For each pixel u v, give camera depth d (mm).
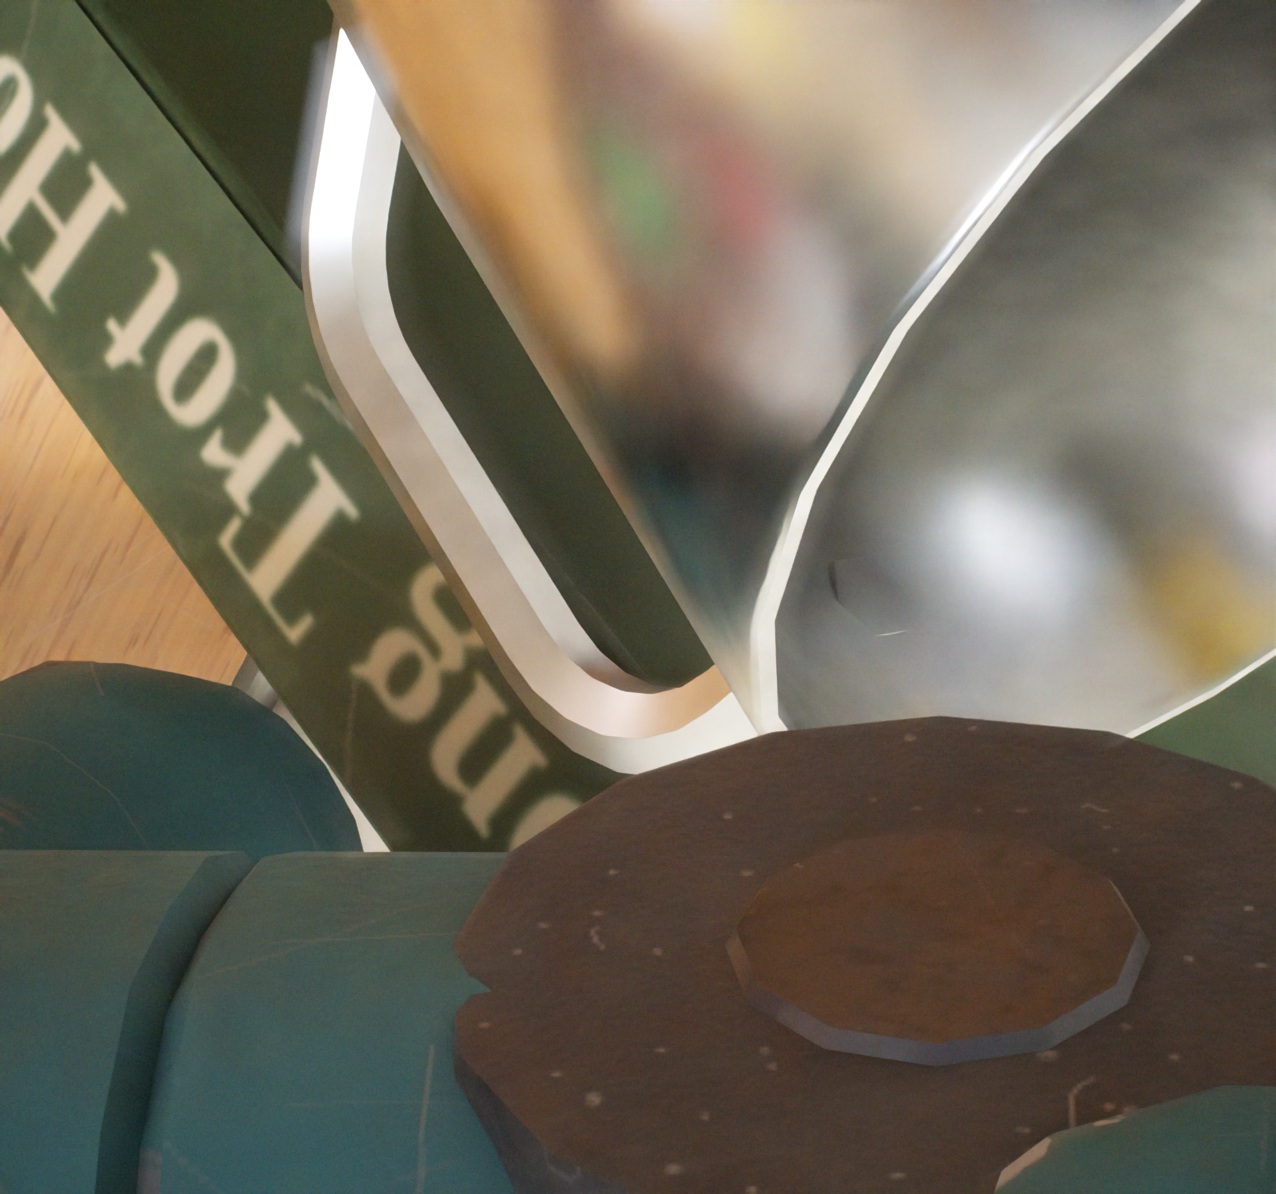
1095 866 94
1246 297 189
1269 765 256
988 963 89
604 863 96
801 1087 85
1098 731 101
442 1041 88
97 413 224
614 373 145
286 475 214
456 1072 87
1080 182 192
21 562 411
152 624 440
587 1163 82
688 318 137
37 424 391
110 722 181
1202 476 186
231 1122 87
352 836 190
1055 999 87
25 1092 88
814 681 165
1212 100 190
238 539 216
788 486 133
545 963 91
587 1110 84
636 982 90
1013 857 94
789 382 132
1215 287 189
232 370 217
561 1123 84
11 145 230
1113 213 192
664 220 137
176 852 104
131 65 224
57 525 410
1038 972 88
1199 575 184
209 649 454
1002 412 187
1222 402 187
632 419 144
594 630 199
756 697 146
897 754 101
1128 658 180
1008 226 192
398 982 90
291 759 187
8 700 185
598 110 140
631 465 147
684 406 139
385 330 200
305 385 213
